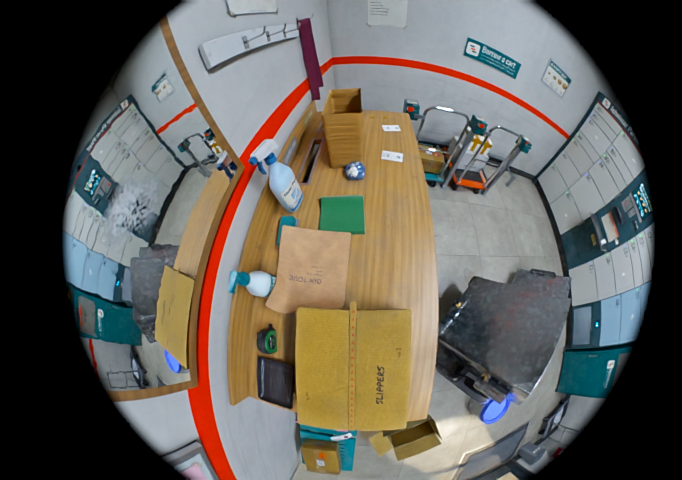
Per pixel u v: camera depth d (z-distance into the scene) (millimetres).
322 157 676
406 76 1064
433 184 1605
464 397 865
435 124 1508
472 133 987
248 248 435
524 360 386
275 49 320
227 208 356
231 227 379
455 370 764
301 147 713
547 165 1395
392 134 738
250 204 456
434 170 1496
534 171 1637
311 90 714
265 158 372
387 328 330
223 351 301
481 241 1420
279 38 283
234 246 395
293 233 494
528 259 1318
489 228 1473
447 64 852
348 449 473
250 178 436
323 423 234
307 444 446
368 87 1220
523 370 354
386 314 340
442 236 1449
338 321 334
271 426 384
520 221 1503
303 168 655
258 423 319
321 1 351
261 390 332
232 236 385
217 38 101
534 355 363
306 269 489
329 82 1028
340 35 727
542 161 1410
